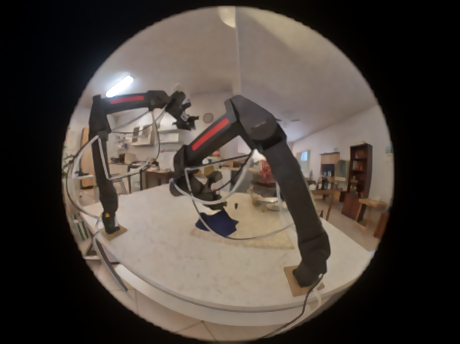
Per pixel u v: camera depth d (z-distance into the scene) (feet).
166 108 1.183
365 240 2.177
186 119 1.452
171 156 8.032
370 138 3.542
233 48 2.618
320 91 4.533
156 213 1.465
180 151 0.952
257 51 3.142
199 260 0.762
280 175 0.540
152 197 2.116
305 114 8.247
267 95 6.948
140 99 0.809
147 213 1.391
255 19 1.409
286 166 0.522
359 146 4.523
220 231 1.172
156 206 1.714
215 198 1.161
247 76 5.200
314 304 0.942
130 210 1.317
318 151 11.338
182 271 0.604
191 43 2.687
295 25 1.174
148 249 0.724
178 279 0.519
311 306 0.925
